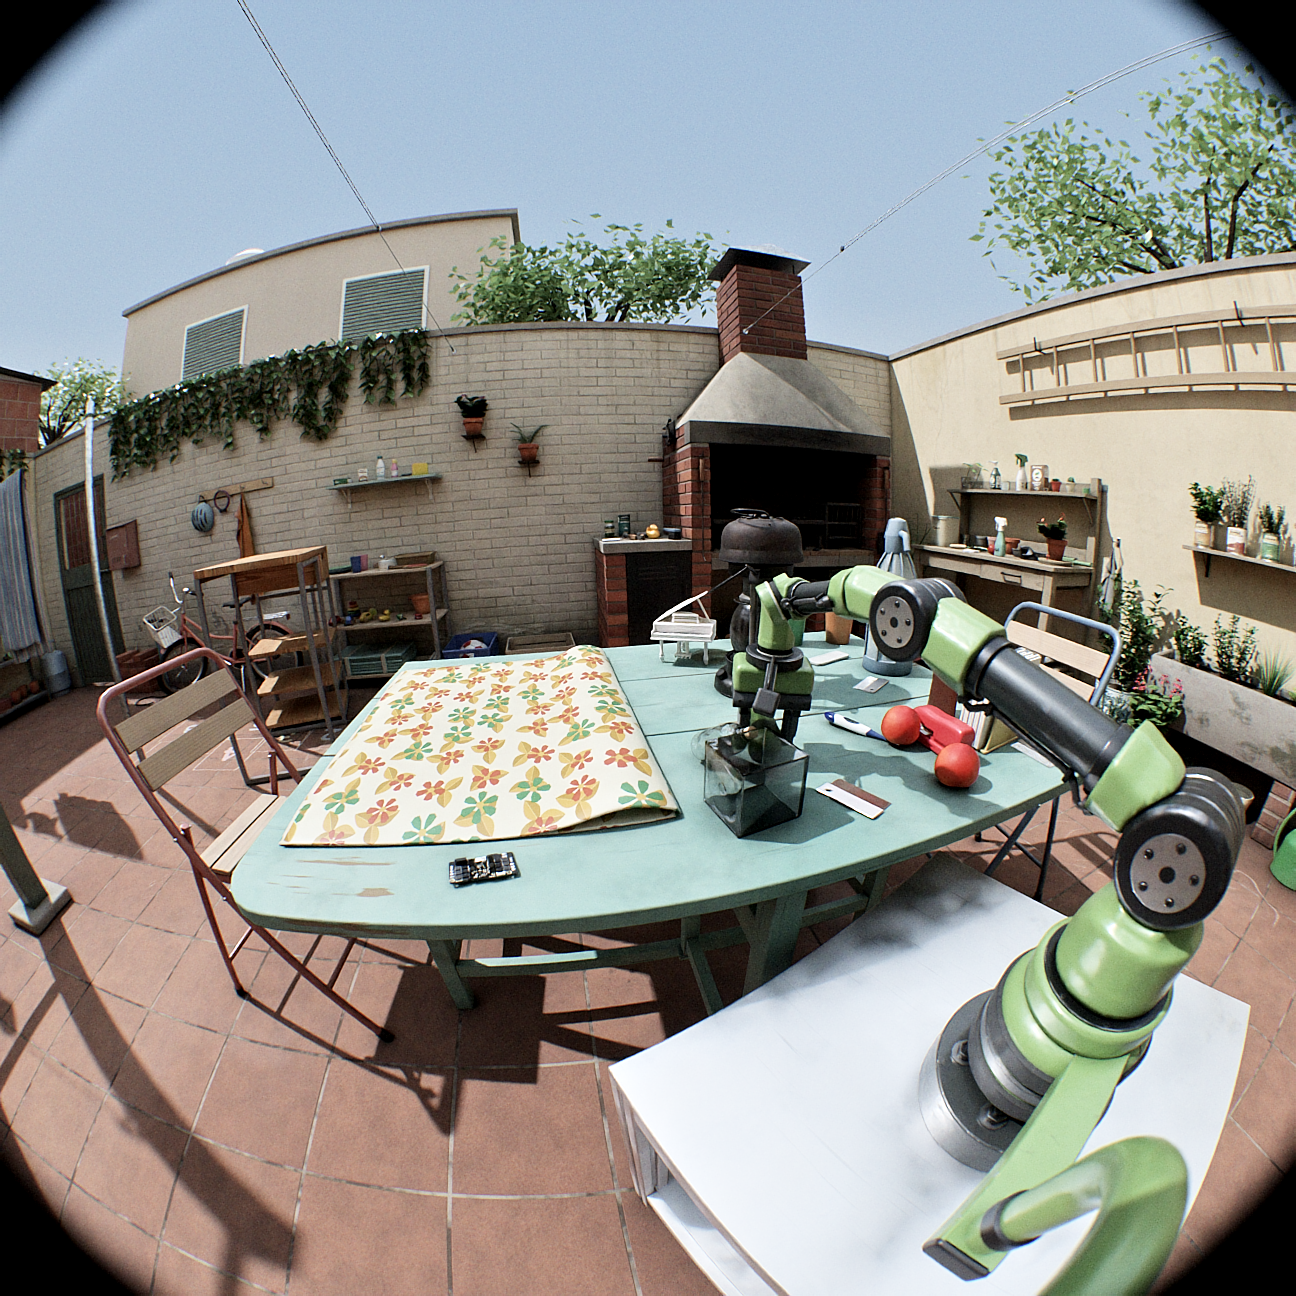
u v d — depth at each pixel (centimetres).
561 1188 46.4
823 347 325.0
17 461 171.8
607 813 48.9
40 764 134.6
